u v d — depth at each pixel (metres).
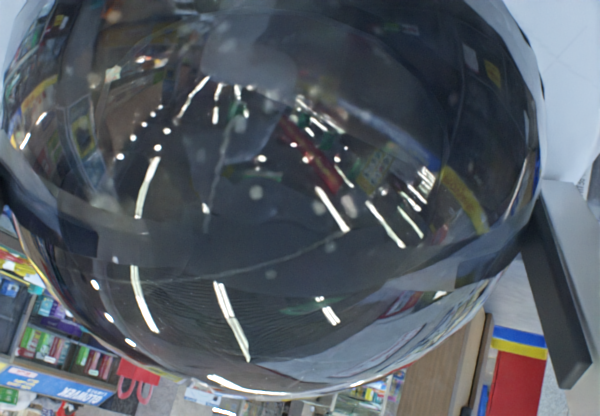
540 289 0.117
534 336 3.764
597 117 0.119
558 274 0.113
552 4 0.103
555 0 0.103
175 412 6.221
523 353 4.061
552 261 0.115
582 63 0.111
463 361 1.097
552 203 0.122
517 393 4.085
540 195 0.123
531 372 4.100
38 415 12.118
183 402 6.325
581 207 0.122
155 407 6.200
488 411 4.096
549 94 0.114
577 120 0.118
